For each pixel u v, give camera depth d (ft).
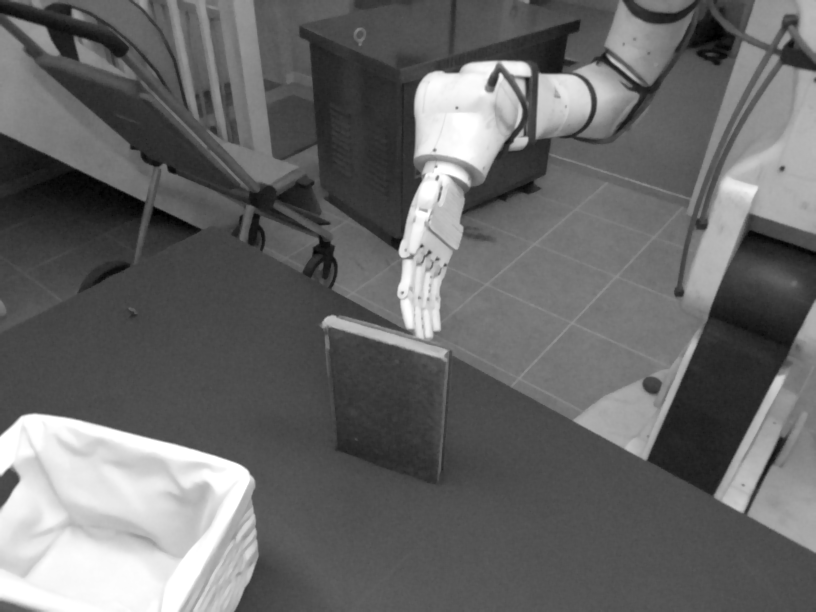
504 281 7.817
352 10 10.950
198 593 1.666
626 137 10.756
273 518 2.302
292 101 11.820
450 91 2.341
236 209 8.627
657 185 9.550
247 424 2.627
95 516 2.076
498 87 2.272
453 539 2.238
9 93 5.945
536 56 8.010
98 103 5.384
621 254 8.230
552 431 2.595
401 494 2.375
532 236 8.545
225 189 6.322
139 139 5.814
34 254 8.272
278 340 3.005
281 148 10.398
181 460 1.913
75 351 2.954
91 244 8.438
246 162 6.613
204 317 3.130
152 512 2.012
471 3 8.502
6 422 2.639
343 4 11.006
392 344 2.062
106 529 2.175
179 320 3.114
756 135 7.760
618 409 4.606
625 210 9.027
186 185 7.856
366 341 2.101
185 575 1.638
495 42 7.337
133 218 8.912
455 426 2.616
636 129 10.986
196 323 3.097
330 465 2.474
